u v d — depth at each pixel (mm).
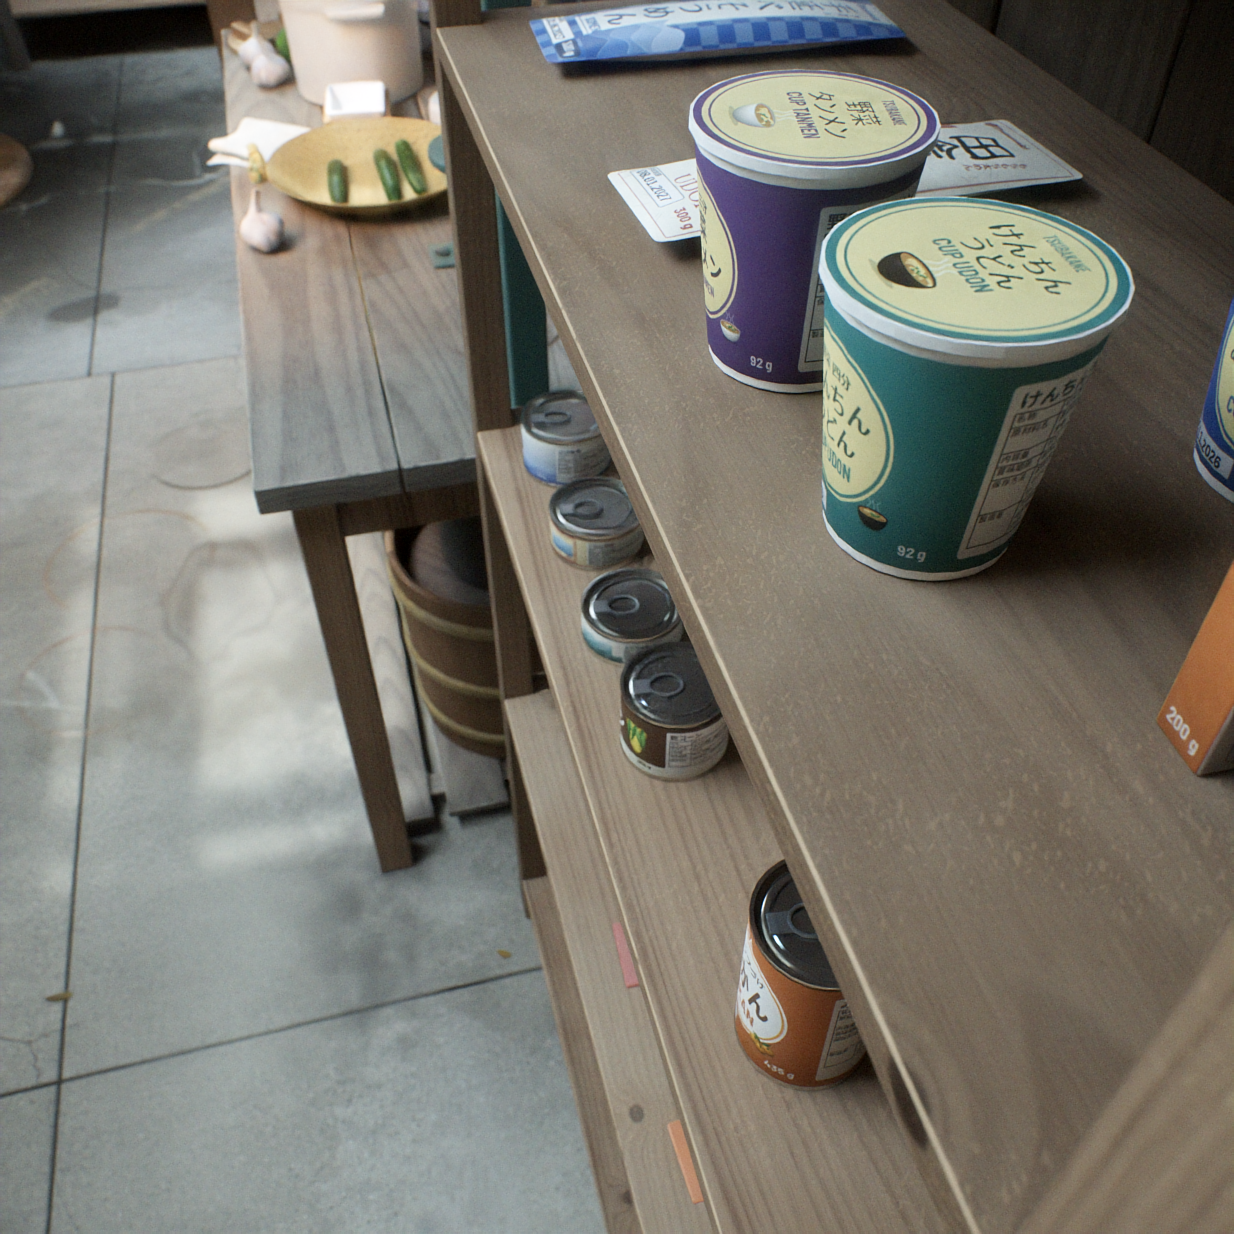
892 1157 611
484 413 1058
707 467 465
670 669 782
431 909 1662
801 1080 628
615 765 795
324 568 1293
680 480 459
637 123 707
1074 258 370
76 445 2446
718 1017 666
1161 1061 179
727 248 463
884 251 373
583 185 646
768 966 573
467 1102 1467
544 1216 1371
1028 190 643
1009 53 792
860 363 365
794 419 488
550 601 909
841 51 794
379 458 1207
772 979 576
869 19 793
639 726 759
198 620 2077
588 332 537
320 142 1698
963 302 351
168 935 1632
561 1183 1398
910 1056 293
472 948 1619
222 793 1807
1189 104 661
